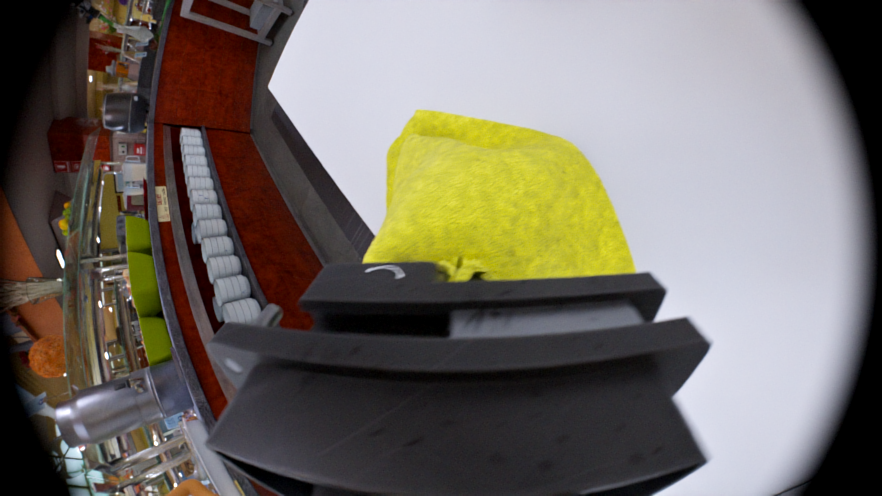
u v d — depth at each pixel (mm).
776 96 69
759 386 85
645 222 121
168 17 1115
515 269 121
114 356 3702
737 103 82
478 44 156
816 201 65
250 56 1800
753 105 77
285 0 1615
